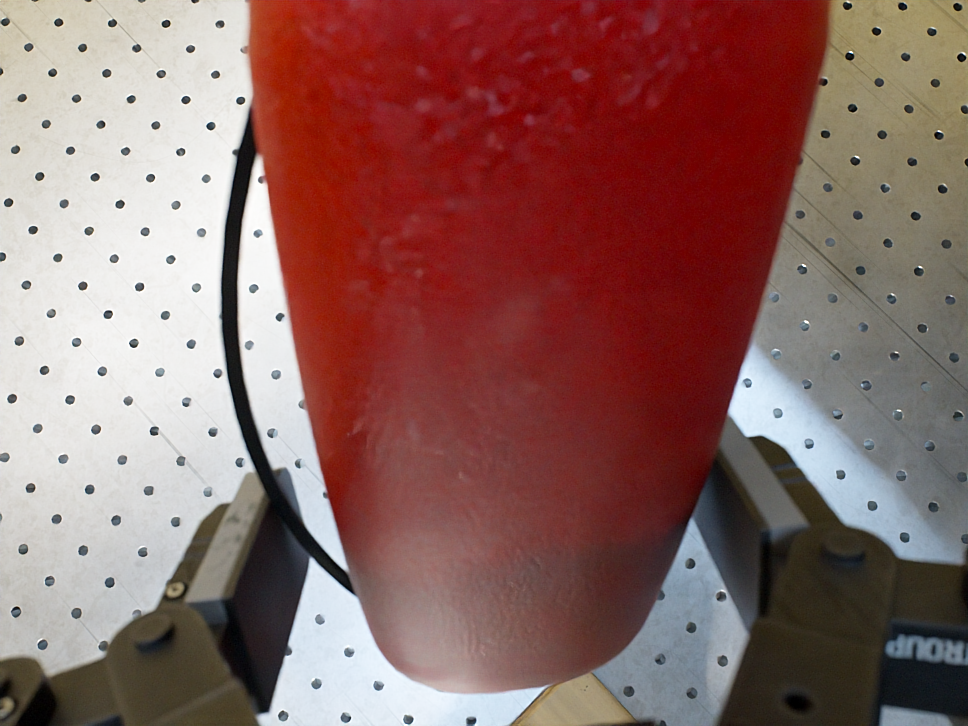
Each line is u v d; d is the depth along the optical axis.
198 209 0.490
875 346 0.470
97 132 0.499
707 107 0.069
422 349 0.084
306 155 0.071
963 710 0.094
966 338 0.470
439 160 0.069
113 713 0.095
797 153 0.079
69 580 0.455
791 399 0.466
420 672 0.147
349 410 0.093
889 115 0.493
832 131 0.492
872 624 0.085
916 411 0.463
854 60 0.499
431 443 0.095
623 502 0.109
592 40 0.063
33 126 0.500
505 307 0.080
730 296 0.087
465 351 0.084
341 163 0.070
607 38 0.063
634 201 0.074
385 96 0.065
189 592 0.108
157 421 0.469
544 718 0.427
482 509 0.105
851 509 0.455
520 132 0.067
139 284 0.486
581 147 0.069
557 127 0.067
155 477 0.463
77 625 0.451
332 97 0.066
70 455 0.466
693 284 0.083
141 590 0.453
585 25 0.062
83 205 0.491
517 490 0.102
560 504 0.106
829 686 0.072
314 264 0.080
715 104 0.069
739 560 0.115
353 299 0.081
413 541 0.111
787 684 0.073
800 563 0.095
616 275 0.079
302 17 0.064
